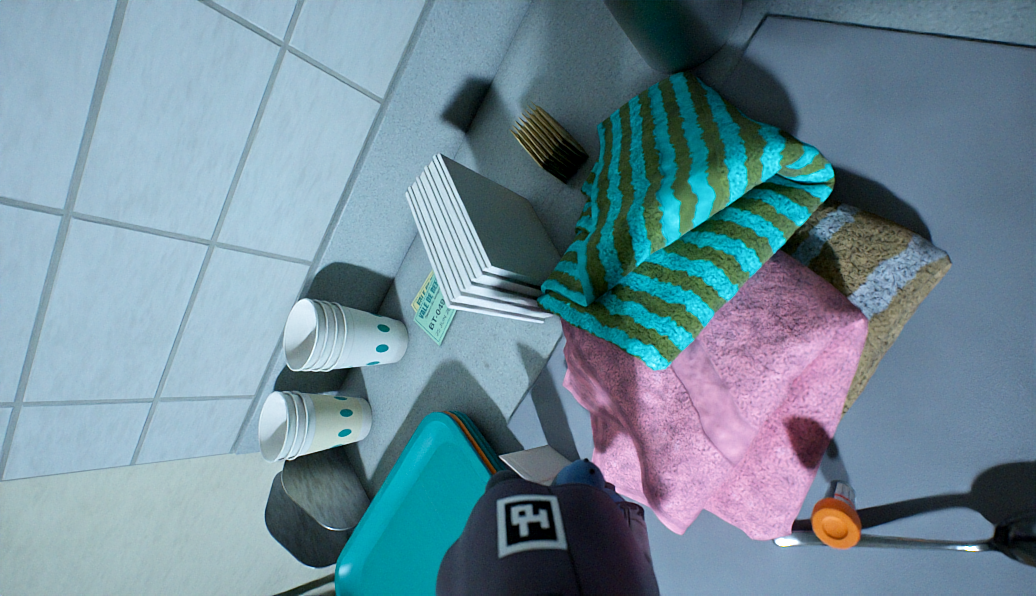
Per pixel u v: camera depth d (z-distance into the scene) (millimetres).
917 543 208
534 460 324
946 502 212
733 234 225
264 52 360
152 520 551
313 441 477
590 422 342
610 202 280
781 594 248
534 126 386
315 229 470
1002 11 228
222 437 541
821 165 221
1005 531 195
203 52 337
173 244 395
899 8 257
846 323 192
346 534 529
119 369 424
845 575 232
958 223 224
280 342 517
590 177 375
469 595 145
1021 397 202
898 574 219
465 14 433
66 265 355
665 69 343
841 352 199
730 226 229
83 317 382
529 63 456
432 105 463
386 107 438
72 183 332
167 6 311
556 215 401
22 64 285
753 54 304
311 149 423
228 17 335
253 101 374
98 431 444
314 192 448
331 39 385
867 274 216
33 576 492
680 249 242
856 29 267
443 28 427
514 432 389
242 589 742
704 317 222
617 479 302
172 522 572
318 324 422
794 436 214
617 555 152
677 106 305
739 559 264
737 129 241
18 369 373
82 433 435
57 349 383
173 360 453
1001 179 217
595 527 158
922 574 213
